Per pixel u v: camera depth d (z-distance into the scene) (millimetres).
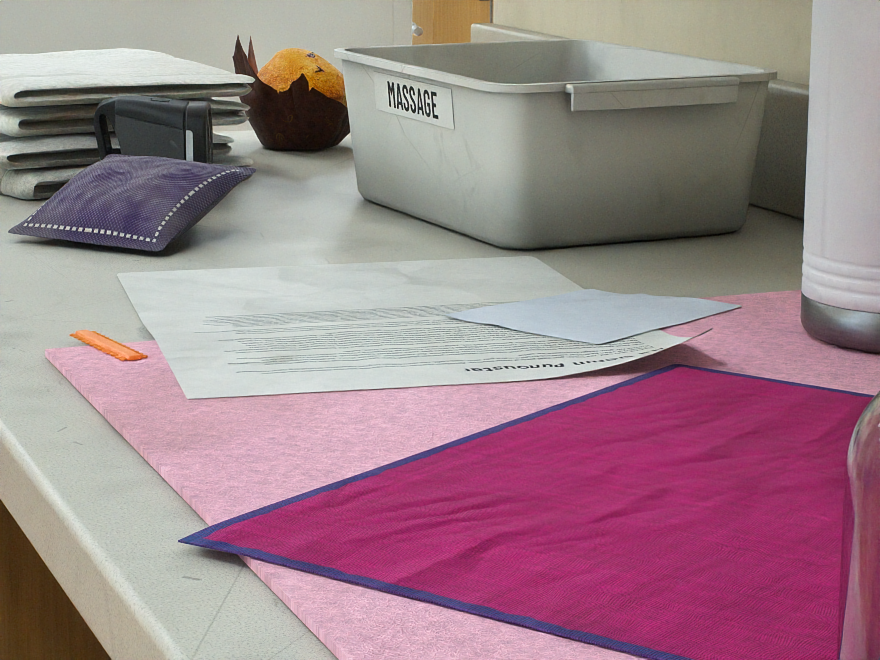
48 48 2847
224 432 805
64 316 1018
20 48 2843
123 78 1369
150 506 728
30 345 960
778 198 1305
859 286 925
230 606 634
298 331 968
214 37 2869
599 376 891
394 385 873
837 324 935
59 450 795
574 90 1151
